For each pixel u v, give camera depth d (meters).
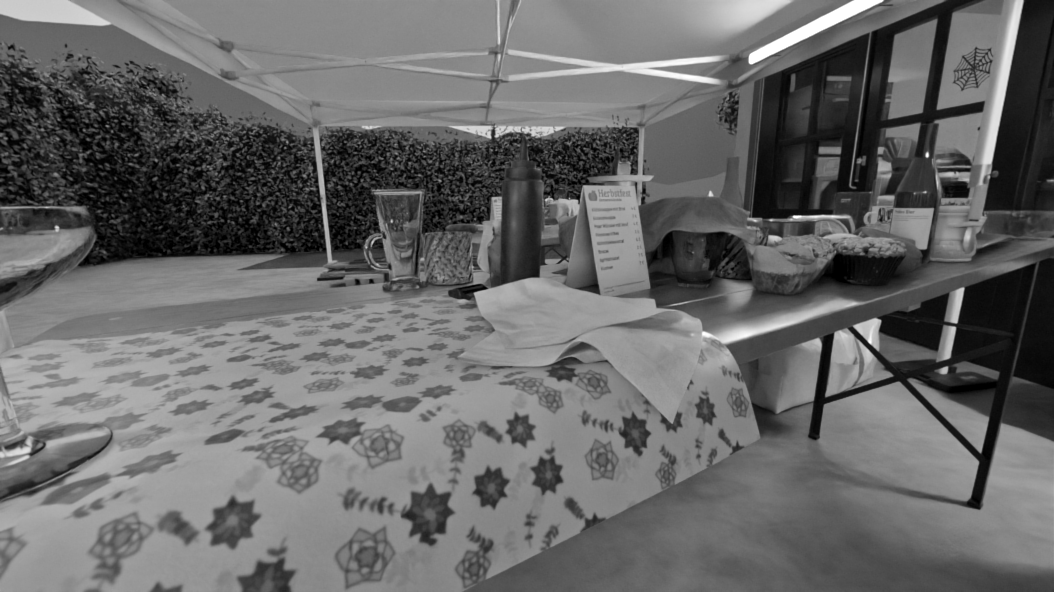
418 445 0.237
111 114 7.248
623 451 0.291
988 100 1.823
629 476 0.288
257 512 0.194
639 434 0.300
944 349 2.044
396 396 0.279
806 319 0.454
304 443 0.224
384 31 3.818
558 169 8.537
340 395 0.288
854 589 0.976
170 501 0.187
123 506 0.181
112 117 7.331
